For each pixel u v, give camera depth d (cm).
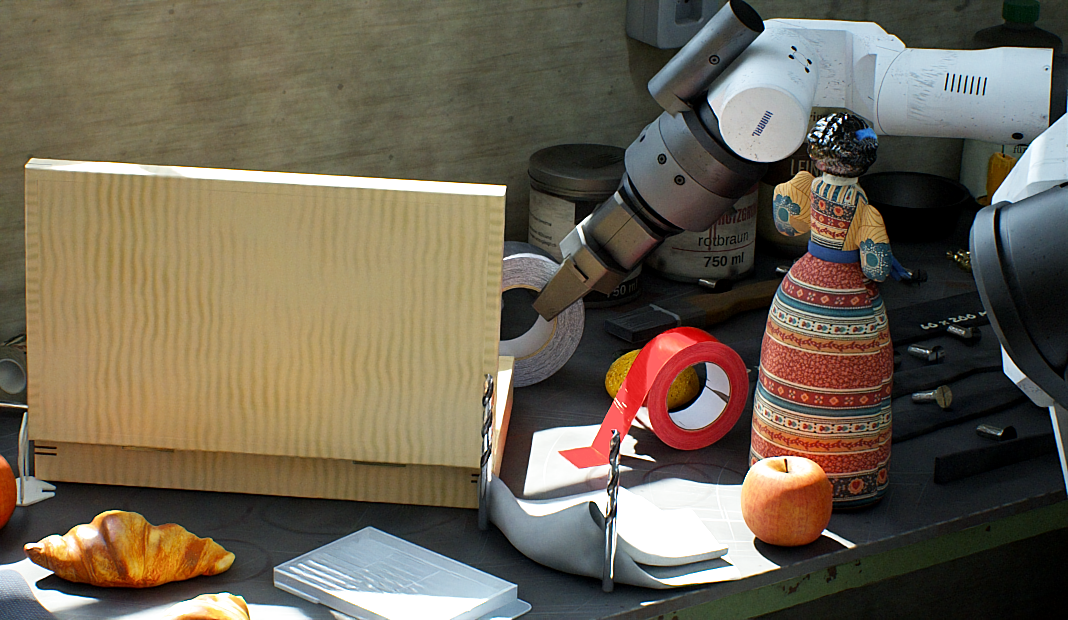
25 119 225.3
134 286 201.0
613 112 258.6
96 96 228.2
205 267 200.2
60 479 208.4
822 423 205.8
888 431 207.6
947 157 284.3
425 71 245.6
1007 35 270.3
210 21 232.1
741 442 220.1
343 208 198.2
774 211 209.2
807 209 207.1
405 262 199.1
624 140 260.3
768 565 199.5
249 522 203.4
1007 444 216.8
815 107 255.4
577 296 224.6
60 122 227.1
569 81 254.7
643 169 218.8
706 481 212.8
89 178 198.9
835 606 294.4
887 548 204.9
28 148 226.2
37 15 223.2
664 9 251.9
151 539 192.7
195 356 202.3
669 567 197.9
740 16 213.2
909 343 241.4
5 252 227.8
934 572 301.5
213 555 194.3
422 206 197.8
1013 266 142.1
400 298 199.9
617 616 191.8
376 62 242.4
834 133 201.7
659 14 251.9
